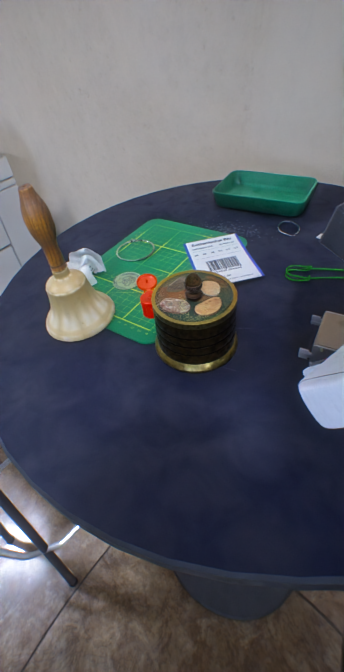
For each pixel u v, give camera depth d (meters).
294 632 0.952
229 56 0.634
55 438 0.310
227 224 0.548
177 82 0.721
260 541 0.236
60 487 0.277
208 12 0.622
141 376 0.349
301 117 0.618
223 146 0.746
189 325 0.303
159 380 0.343
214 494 0.261
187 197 0.634
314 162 0.650
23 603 1.056
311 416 0.299
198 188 0.657
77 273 0.385
